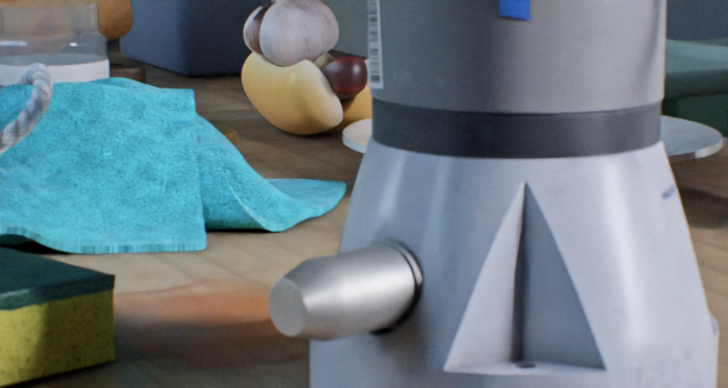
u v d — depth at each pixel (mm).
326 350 554
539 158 525
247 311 681
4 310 575
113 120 844
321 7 1104
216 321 669
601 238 526
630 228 532
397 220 538
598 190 528
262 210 832
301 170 987
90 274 605
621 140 534
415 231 533
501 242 524
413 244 532
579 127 526
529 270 528
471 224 525
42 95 822
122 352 627
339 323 512
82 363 602
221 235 819
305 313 506
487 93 522
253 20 1112
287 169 990
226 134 1009
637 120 538
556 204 524
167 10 1408
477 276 522
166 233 796
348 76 1034
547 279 525
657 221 540
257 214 816
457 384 521
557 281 524
